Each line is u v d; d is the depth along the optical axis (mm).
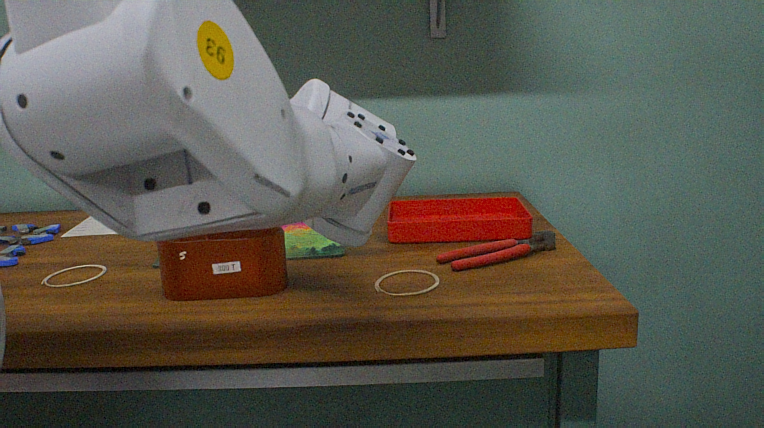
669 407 1540
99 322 787
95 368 800
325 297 844
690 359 1514
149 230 424
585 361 810
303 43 1368
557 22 1357
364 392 821
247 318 785
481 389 820
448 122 1402
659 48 1367
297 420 830
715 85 1382
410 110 1397
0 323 513
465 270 925
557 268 915
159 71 309
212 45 342
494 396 822
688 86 1383
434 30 1353
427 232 1056
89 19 324
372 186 580
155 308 827
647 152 1413
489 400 823
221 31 351
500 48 1369
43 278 963
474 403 824
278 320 775
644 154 1414
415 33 1363
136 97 319
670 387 1529
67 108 333
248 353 766
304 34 1365
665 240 1454
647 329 1498
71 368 801
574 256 964
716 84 1382
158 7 312
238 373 789
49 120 341
